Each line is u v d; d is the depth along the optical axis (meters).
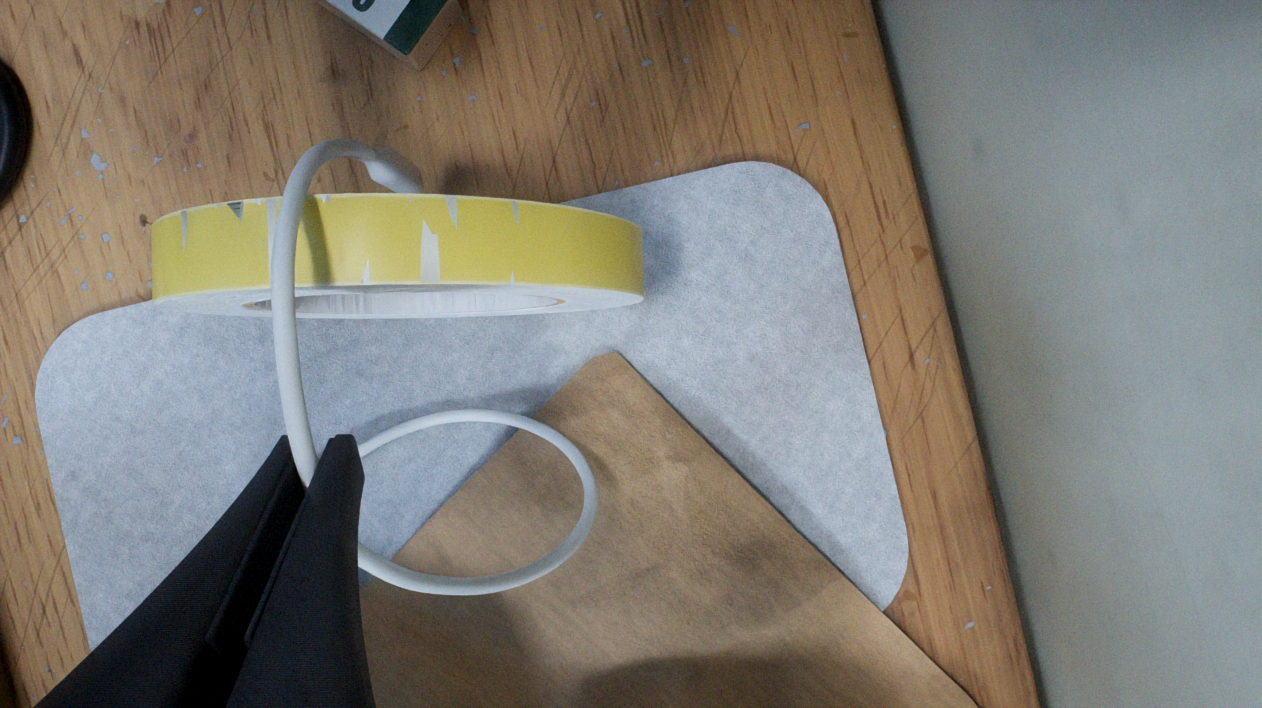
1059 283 0.223
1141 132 0.174
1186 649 0.202
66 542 0.287
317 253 0.168
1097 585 0.241
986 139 0.245
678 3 0.293
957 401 0.291
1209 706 0.197
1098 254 0.202
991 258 0.261
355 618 0.134
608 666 0.284
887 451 0.288
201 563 0.136
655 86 0.292
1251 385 0.159
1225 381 0.167
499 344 0.288
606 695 0.279
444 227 0.173
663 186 0.289
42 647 0.289
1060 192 0.212
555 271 0.186
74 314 0.291
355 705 0.116
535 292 0.197
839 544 0.288
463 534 0.284
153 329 0.288
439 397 0.288
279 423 0.288
